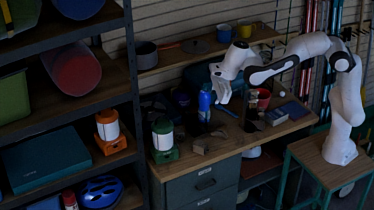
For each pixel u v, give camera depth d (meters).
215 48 2.296
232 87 2.478
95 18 1.616
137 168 2.468
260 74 1.896
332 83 3.085
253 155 2.632
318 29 2.769
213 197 2.424
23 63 1.633
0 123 1.743
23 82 1.661
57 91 1.892
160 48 2.317
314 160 2.347
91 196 2.288
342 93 2.027
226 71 1.994
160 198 2.275
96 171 2.070
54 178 2.010
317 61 2.896
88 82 1.795
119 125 2.250
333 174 2.273
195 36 2.392
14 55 1.513
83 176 2.053
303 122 2.363
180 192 2.268
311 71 2.924
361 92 3.319
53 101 1.845
